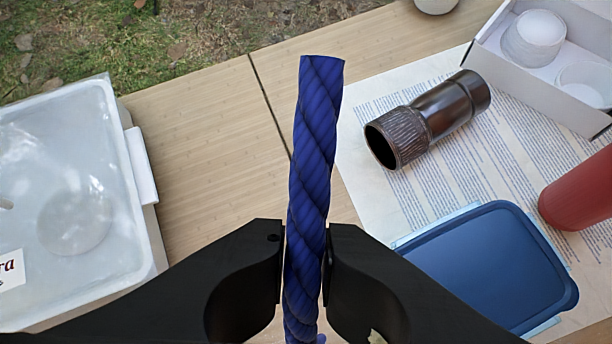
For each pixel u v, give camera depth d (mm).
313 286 116
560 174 579
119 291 504
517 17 634
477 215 499
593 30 619
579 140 596
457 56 660
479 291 465
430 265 478
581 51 649
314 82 97
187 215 586
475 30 678
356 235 115
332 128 100
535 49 611
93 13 1866
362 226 566
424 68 655
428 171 591
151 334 70
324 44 683
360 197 581
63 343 54
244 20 1808
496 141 602
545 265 472
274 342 518
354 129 622
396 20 694
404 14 697
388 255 105
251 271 95
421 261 480
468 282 469
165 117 647
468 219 498
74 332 69
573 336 503
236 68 675
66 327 70
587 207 465
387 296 91
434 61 659
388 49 673
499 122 613
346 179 593
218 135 631
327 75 97
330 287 107
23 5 1905
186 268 91
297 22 1789
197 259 95
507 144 600
